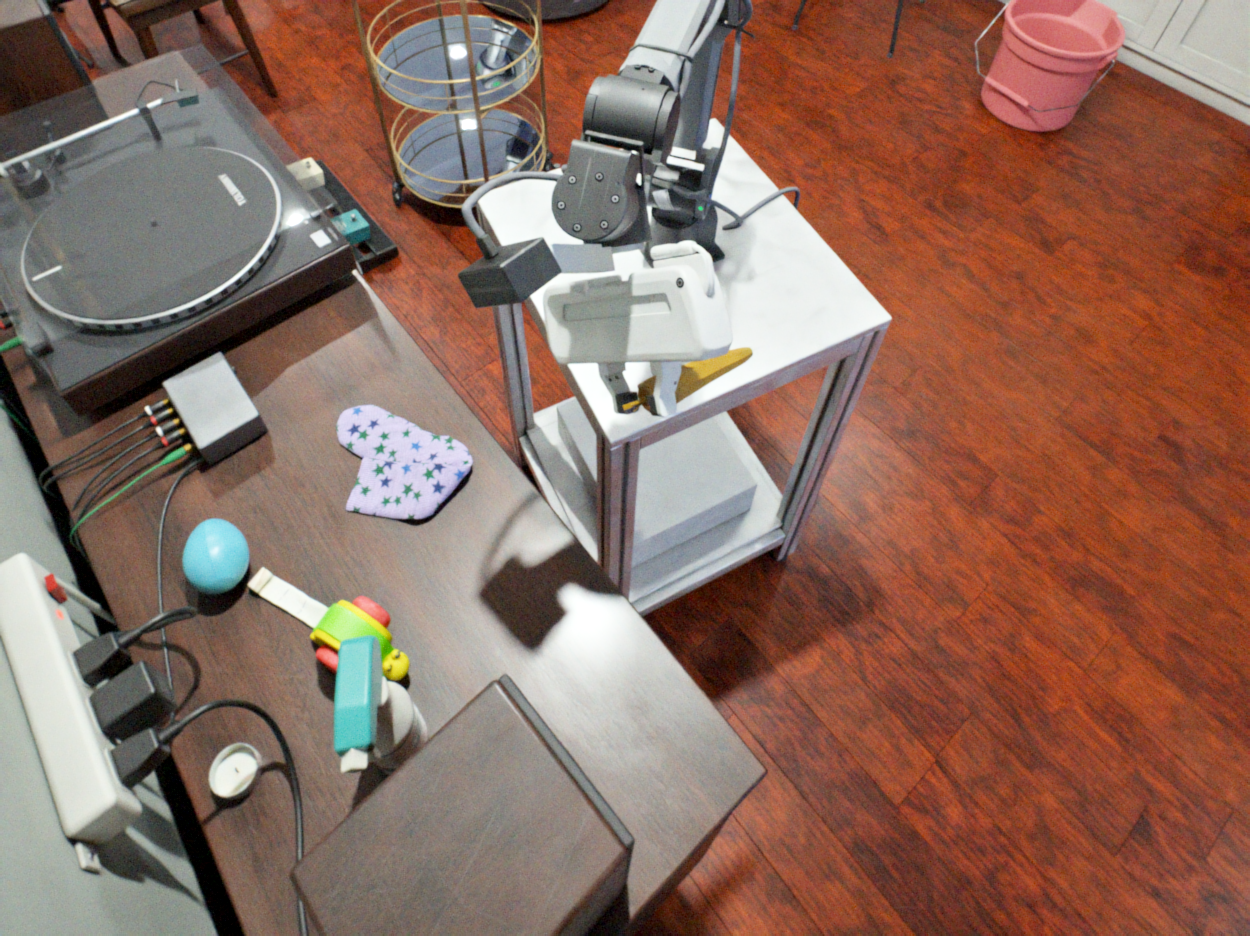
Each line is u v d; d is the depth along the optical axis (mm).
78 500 909
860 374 1192
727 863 1355
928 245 2251
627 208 640
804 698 1515
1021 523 1742
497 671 811
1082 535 1729
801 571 1666
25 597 698
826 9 2993
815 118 2590
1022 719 1502
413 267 2160
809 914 1316
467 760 570
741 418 1891
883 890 1338
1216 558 1705
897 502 1767
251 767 752
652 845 723
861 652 1569
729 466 1538
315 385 1017
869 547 1701
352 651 635
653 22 779
